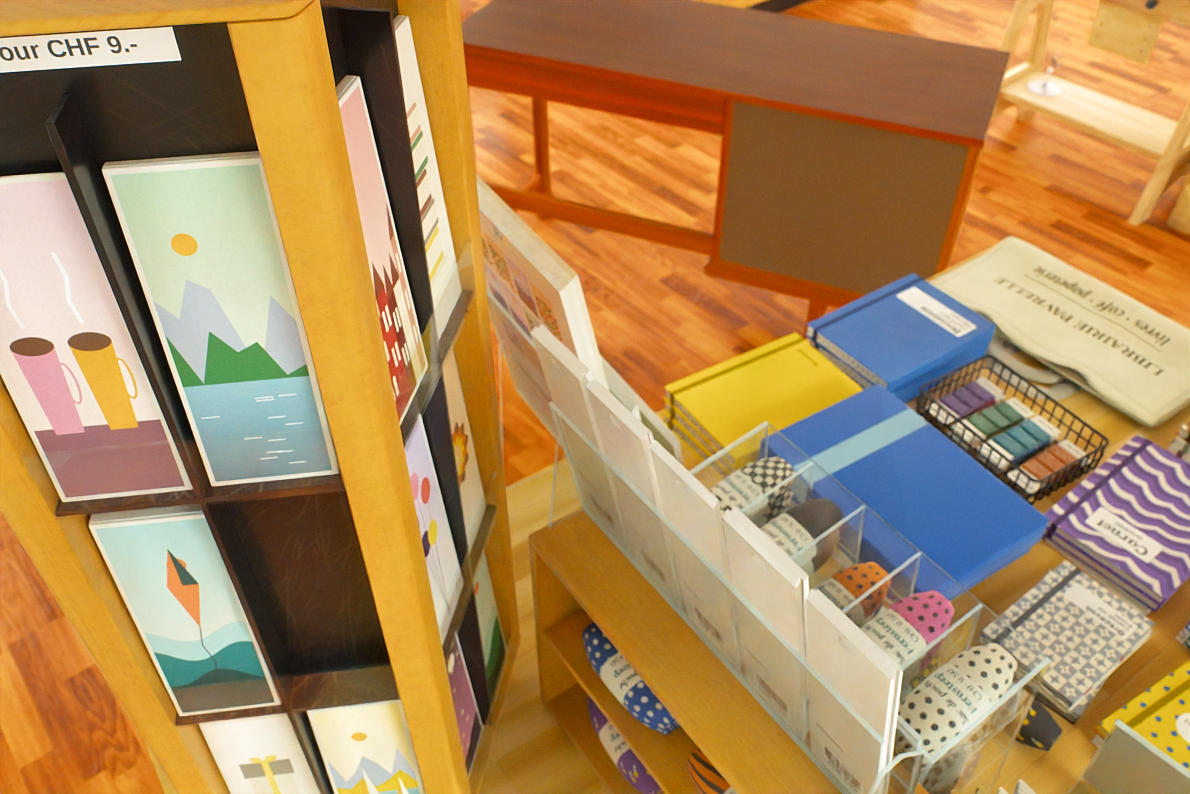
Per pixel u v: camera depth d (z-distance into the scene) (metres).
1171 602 1.064
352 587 0.651
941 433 1.130
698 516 0.578
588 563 0.786
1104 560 1.069
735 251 2.427
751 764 0.661
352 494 0.551
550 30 2.409
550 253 0.761
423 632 0.650
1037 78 3.463
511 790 0.911
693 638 0.734
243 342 0.491
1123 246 3.053
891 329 1.324
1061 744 0.943
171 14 0.366
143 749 1.826
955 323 1.333
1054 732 0.924
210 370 0.498
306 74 0.391
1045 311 1.404
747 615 0.607
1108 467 1.164
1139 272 2.951
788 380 1.248
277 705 0.692
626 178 3.355
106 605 0.589
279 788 0.788
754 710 0.691
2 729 1.854
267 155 0.409
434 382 0.634
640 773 0.883
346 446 0.526
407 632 0.644
